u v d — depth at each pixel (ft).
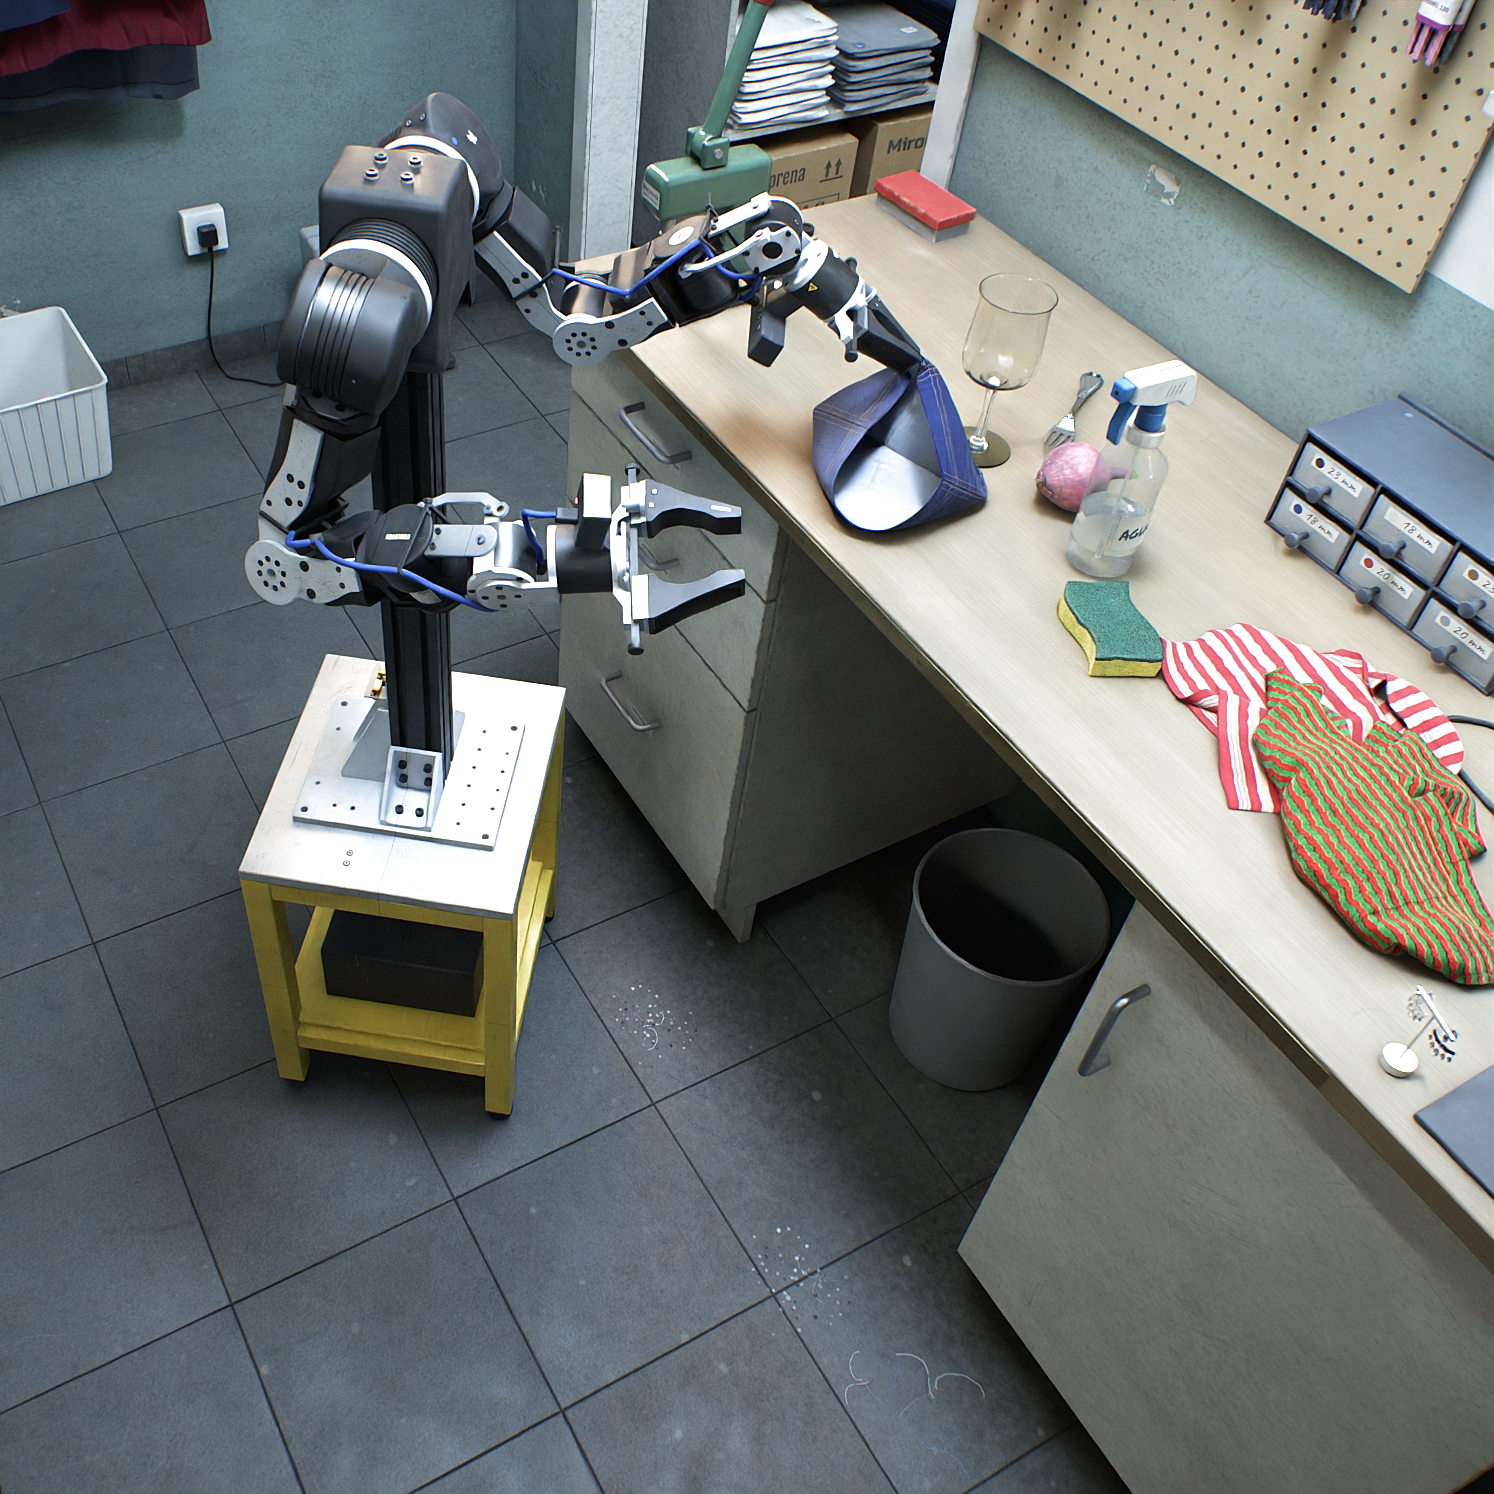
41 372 9.845
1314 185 5.055
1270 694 4.502
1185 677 4.596
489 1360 5.904
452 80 9.994
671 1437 5.740
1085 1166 4.933
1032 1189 5.276
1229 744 4.377
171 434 9.961
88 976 7.024
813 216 6.515
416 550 4.000
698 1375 5.908
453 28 9.753
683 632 6.332
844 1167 6.558
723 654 6.069
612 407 6.242
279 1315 5.981
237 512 9.434
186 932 7.225
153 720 8.170
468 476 9.814
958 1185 6.529
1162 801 4.245
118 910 7.292
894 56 10.352
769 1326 6.057
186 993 6.989
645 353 5.693
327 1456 5.626
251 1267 6.110
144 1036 6.821
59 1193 6.282
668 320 4.887
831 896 7.585
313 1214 6.281
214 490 9.575
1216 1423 4.737
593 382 6.326
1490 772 4.396
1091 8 5.642
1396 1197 3.739
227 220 9.869
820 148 10.646
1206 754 4.383
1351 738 4.358
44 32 7.872
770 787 6.510
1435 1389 3.829
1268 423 5.600
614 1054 6.888
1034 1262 5.425
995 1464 5.733
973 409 5.552
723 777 6.442
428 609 4.221
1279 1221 4.162
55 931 7.187
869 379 5.123
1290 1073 3.936
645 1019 7.027
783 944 7.365
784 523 5.119
